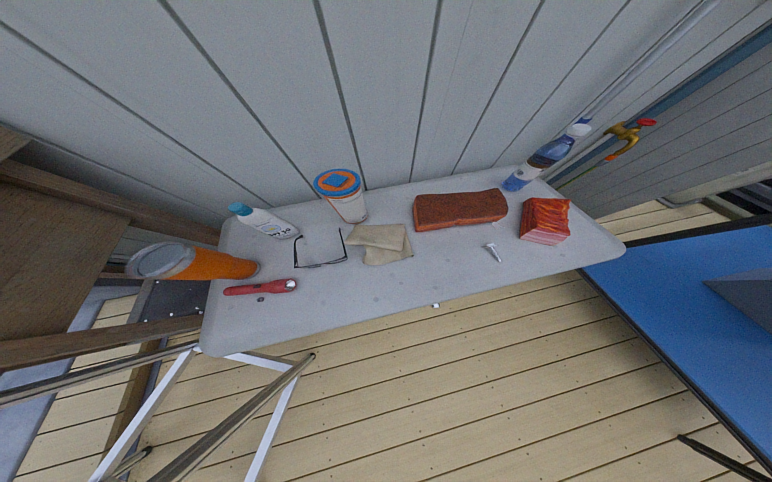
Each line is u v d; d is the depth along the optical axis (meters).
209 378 0.733
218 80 0.264
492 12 0.261
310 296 0.368
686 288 0.659
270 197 0.552
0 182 0.259
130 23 0.201
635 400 0.653
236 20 0.216
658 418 0.626
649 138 0.687
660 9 0.305
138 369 0.716
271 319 0.346
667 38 0.322
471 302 0.860
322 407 0.672
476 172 0.571
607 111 0.522
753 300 0.584
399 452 0.603
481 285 0.373
